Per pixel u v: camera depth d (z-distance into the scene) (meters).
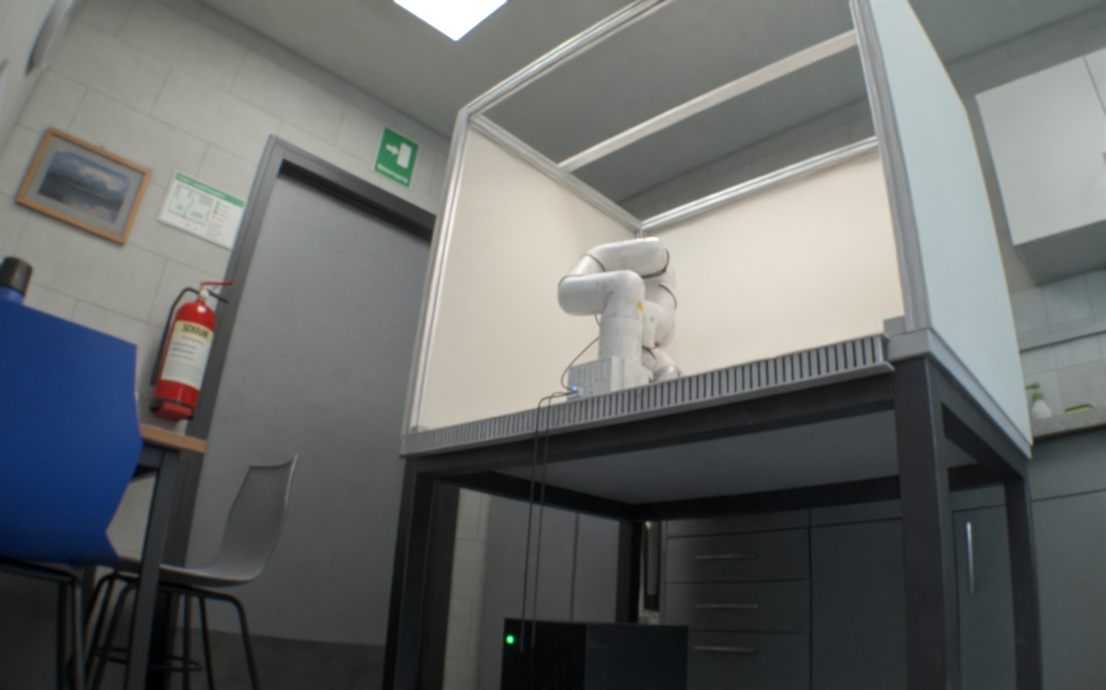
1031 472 1.502
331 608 2.417
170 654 1.867
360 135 2.919
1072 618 1.328
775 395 0.959
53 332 0.841
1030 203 1.938
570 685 1.200
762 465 1.445
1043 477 1.479
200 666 1.714
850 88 2.859
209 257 2.299
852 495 1.572
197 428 2.133
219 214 2.353
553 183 2.107
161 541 1.197
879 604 1.648
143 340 2.059
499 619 2.738
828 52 1.601
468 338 1.721
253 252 2.428
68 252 1.908
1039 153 1.958
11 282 1.092
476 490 1.600
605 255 1.515
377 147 2.972
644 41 2.686
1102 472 1.388
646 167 3.490
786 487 1.676
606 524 2.753
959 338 0.950
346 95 2.900
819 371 0.885
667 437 1.056
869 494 1.545
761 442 1.262
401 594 1.351
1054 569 1.393
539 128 3.227
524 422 1.213
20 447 0.791
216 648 2.052
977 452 1.110
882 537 1.705
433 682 2.560
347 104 2.895
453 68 2.850
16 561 0.958
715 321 2.078
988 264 1.361
